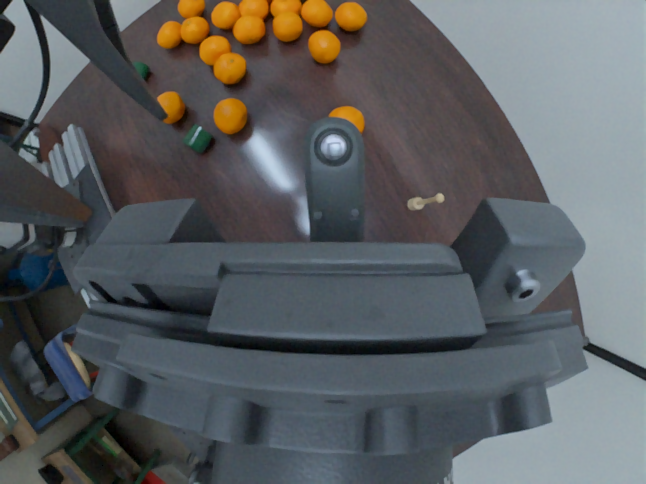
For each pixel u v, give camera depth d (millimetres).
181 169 413
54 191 64
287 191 415
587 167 272
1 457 433
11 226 192
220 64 345
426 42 381
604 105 181
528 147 386
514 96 340
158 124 405
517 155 399
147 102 61
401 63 388
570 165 307
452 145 402
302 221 419
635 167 177
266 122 404
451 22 337
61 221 62
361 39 385
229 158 411
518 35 240
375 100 397
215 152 410
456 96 392
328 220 126
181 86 398
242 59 356
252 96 400
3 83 225
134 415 1315
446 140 401
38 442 790
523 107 337
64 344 802
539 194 405
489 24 271
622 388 260
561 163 326
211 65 379
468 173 406
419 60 386
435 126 399
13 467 507
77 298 1243
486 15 261
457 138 400
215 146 409
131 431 1334
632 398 222
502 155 400
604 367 339
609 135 200
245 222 420
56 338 791
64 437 1002
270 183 414
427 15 370
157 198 419
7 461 495
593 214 302
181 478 1265
